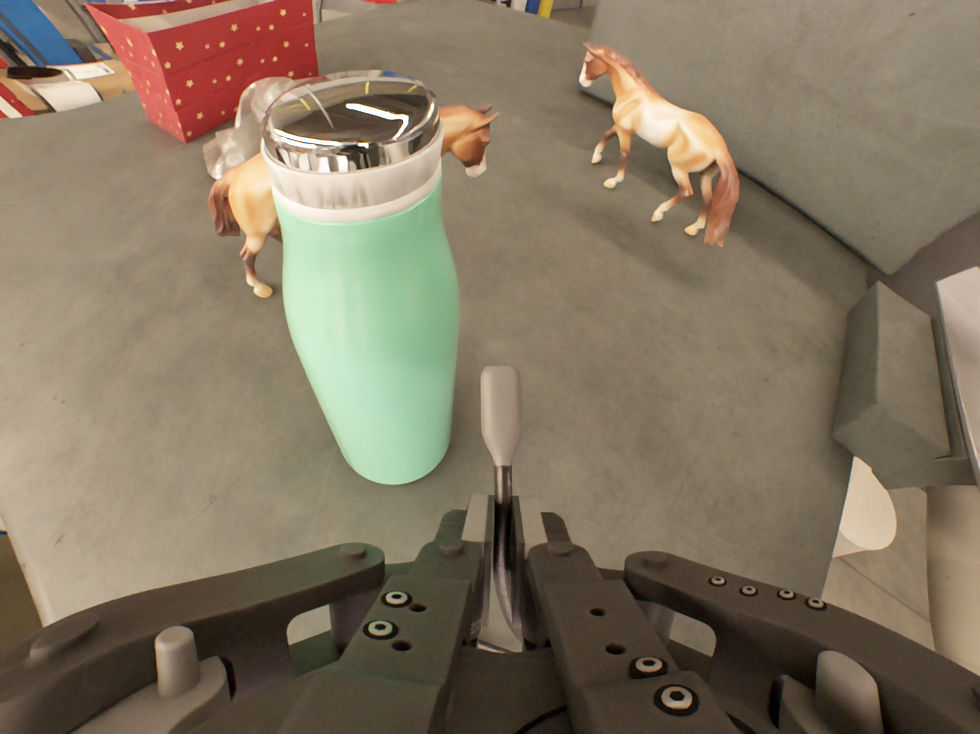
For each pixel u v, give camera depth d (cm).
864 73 36.3
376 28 81.5
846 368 34.9
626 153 44.2
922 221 40.2
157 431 26.6
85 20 374.8
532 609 7.8
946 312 33.7
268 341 32.0
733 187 35.6
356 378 16.1
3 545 61.7
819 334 38.5
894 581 117.7
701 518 26.9
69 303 32.1
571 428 30.2
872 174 41.2
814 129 43.4
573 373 32.9
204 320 32.6
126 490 23.7
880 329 31.5
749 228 47.7
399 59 68.3
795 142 46.4
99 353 29.5
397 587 5.8
